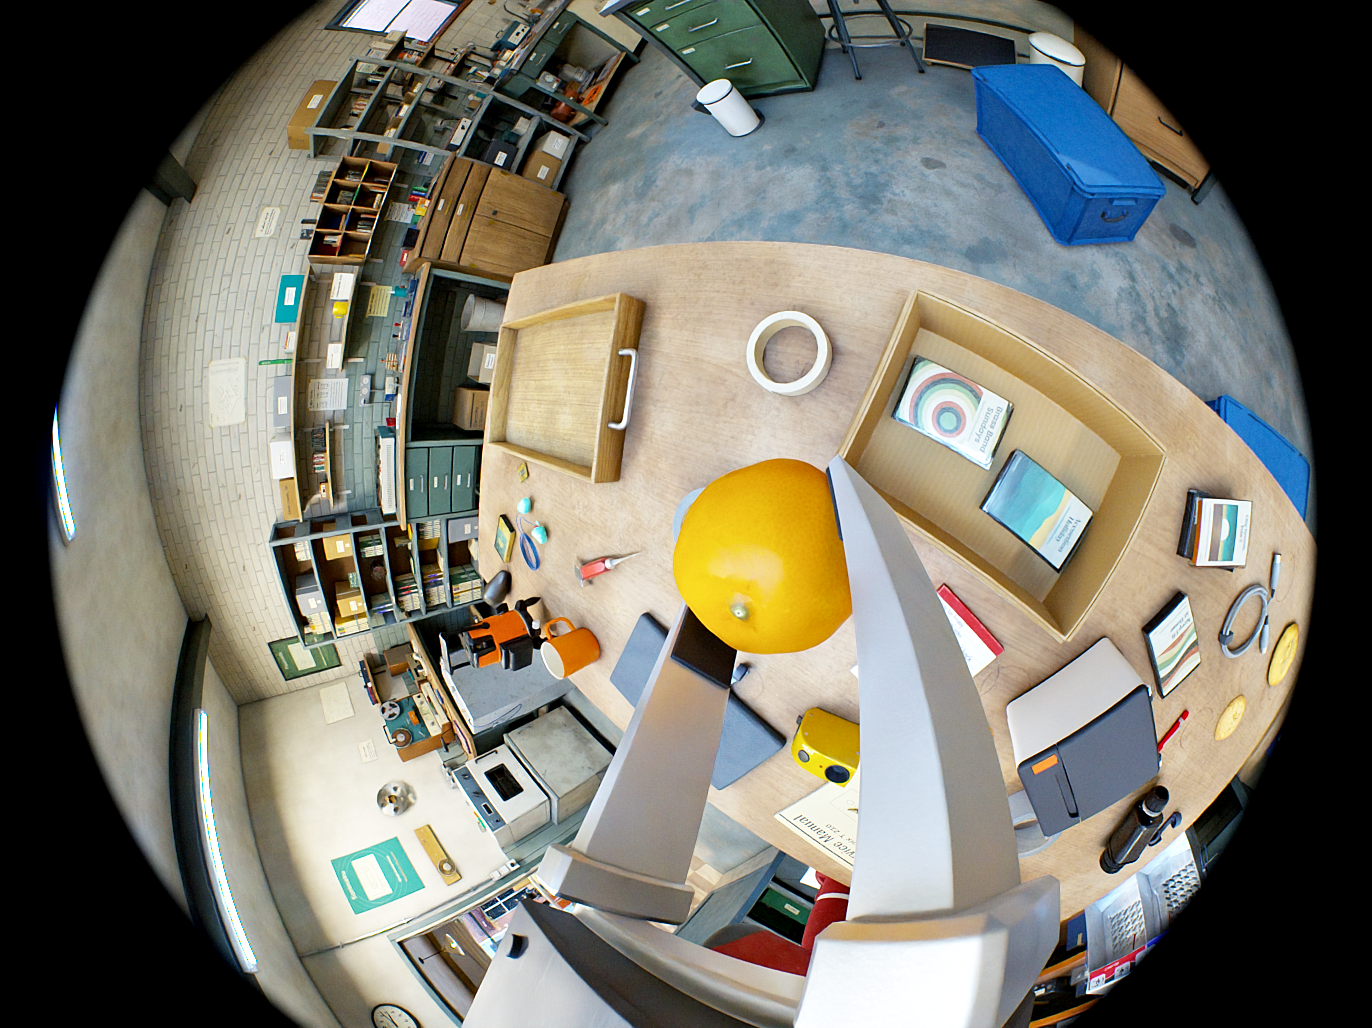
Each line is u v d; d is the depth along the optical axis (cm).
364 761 155.4
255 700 126.2
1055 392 18.5
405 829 129.1
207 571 90.3
